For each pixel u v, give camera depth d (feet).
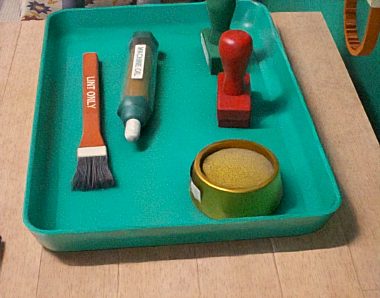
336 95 1.704
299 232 1.310
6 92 1.720
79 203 1.394
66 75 1.752
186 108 1.641
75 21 1.890
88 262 1.292
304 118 1.514
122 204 1.392
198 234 1.283
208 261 1.294
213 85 1.714
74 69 1.773
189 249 1.317
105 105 1.651
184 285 1.250
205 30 1.814
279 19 1.998
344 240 1.332
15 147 1.553
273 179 1.337
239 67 1.539
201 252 1.311
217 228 1.273
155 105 1.651
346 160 1.515
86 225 1.347
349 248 1.316
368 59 1.856
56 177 1.452
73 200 1.401
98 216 1.366
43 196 1.387
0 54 1.858
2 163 1.511
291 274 1.268
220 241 1.318
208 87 1.708
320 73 1.780
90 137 1.514
